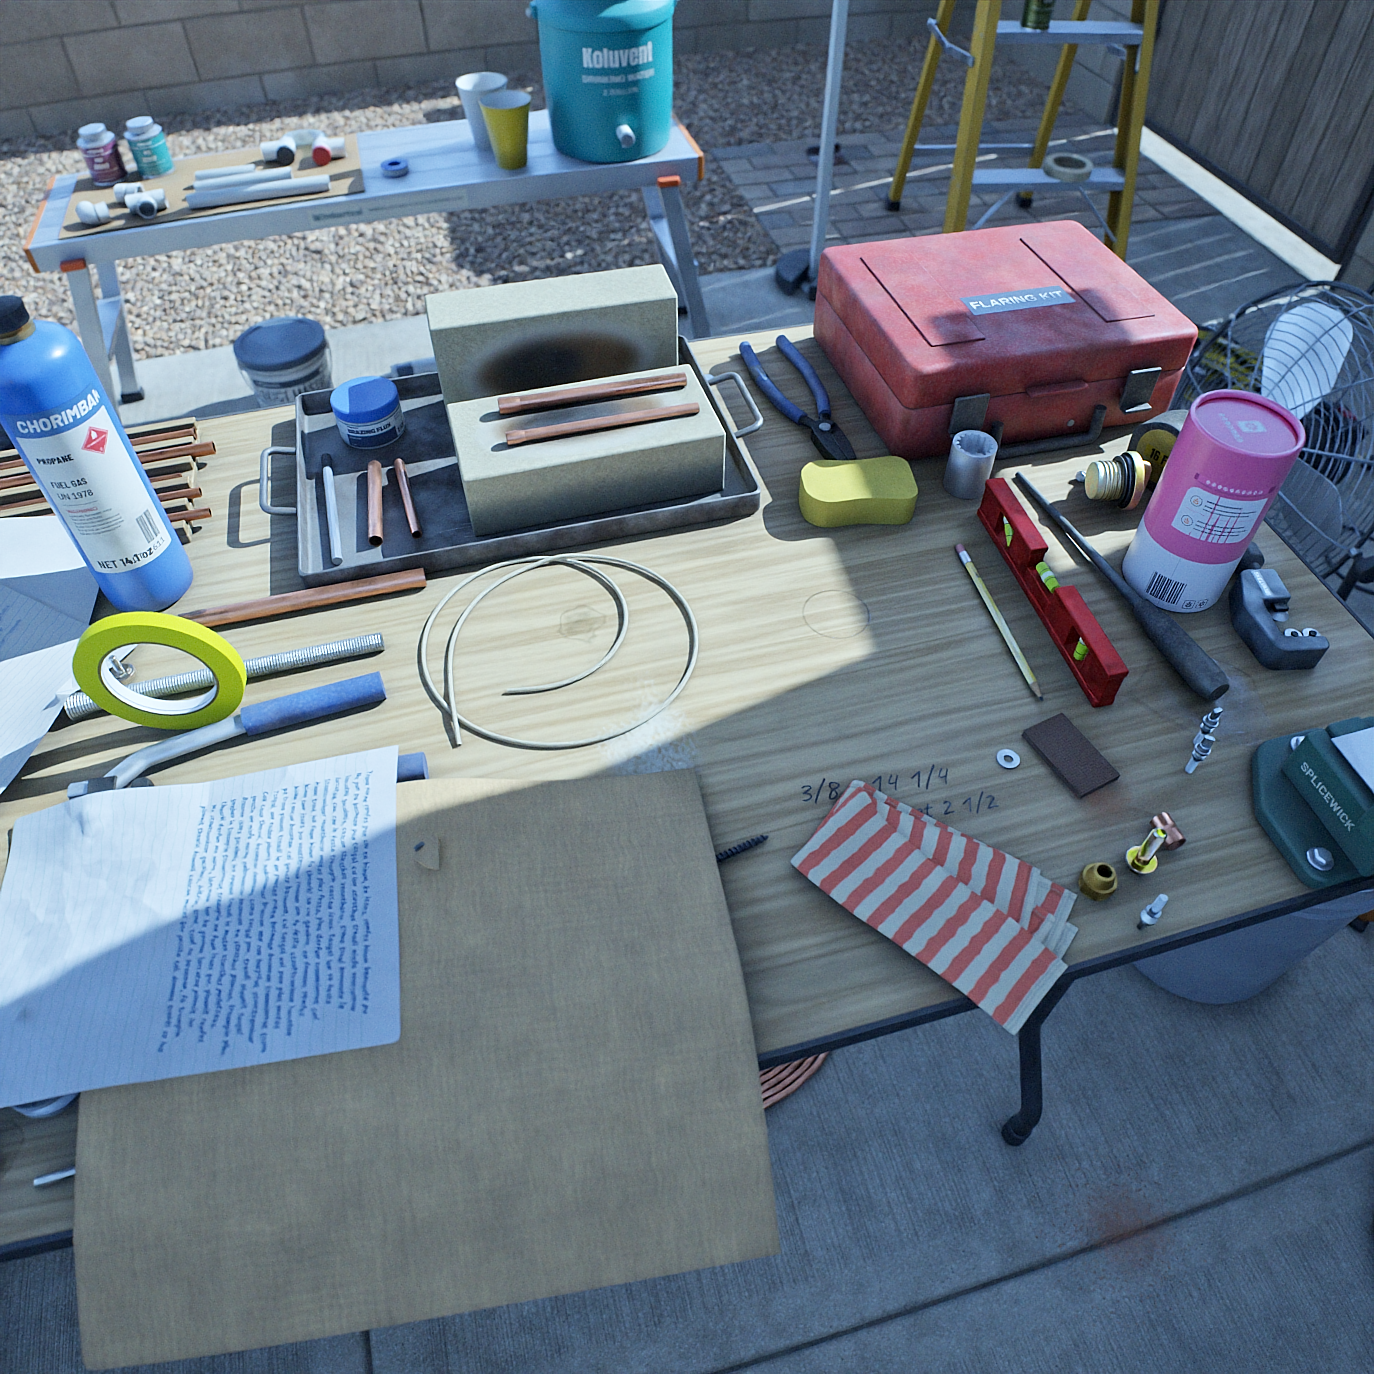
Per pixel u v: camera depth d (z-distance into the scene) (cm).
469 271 265.8
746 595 82.9
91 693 69.7
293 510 86.3
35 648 78.4
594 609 81.9
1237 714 74.9
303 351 211.3
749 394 96.2
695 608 82.0
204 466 94.2
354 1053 56.2
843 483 87.6
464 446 84.9
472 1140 55.1
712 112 335.8
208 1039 56.1
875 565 85.3
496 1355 109.6
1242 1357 108.6
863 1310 112.6
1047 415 93.8
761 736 73.6
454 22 346.6
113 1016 57.1
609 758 72.4
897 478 88.1
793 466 93.9
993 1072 130.3
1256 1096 127.7
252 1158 53.7
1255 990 132.9
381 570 82.8
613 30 171.6
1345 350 152.8
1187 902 64.8
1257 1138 124.2
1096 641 74.3
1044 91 352.4
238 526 88.6
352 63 348.0
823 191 241.1
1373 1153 122.6
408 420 98.1
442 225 282.3
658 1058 57.5
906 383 87.6
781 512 89.6
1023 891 64.6
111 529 74.3
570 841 66.3
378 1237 53.4
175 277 265.3
